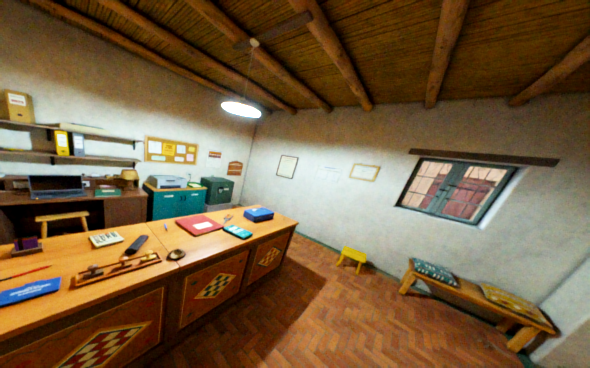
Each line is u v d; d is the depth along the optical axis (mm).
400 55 1269
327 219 2741
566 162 1387
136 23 1284
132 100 2068
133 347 821
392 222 2180
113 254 809
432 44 1114
